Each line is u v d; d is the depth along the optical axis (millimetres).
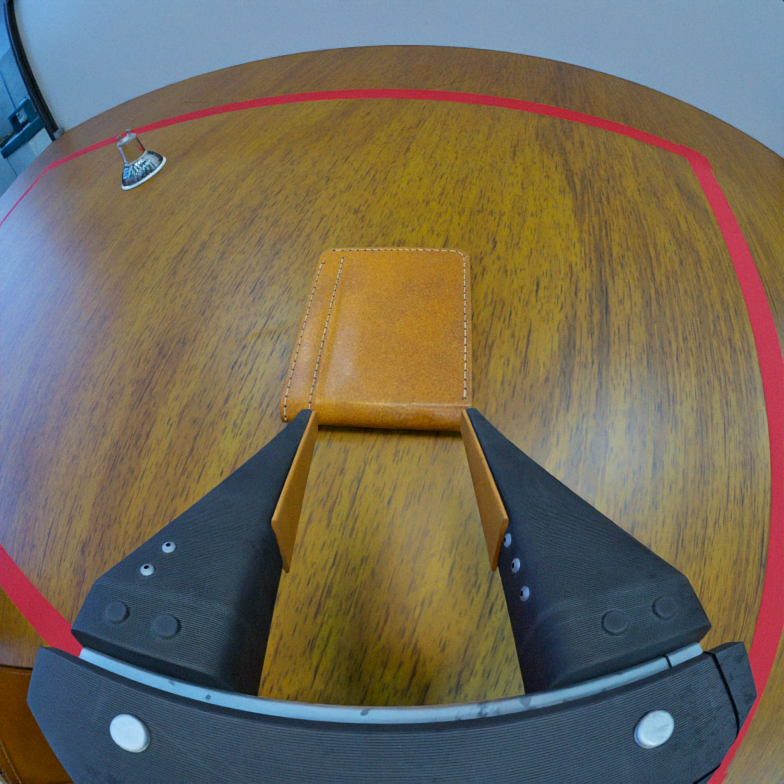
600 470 178
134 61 534
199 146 378
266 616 65
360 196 285
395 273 228
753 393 182
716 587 140
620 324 213
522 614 61
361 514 182
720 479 165
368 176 297
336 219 274
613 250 240
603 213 258
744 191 277
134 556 60
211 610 52
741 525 151
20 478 208
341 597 166
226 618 52
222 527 70
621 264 234
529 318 221
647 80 397
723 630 127
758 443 168
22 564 177
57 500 198
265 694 145
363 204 279
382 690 144
